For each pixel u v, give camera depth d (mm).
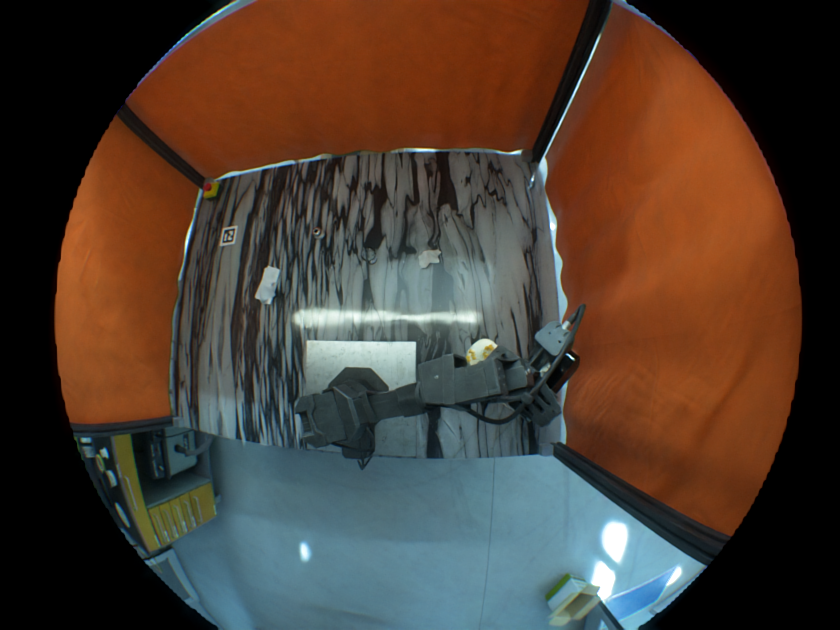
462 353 944
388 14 482
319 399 488
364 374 920
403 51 614
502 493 1545
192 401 942
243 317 985
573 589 1245
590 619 1222
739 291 264
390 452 889
